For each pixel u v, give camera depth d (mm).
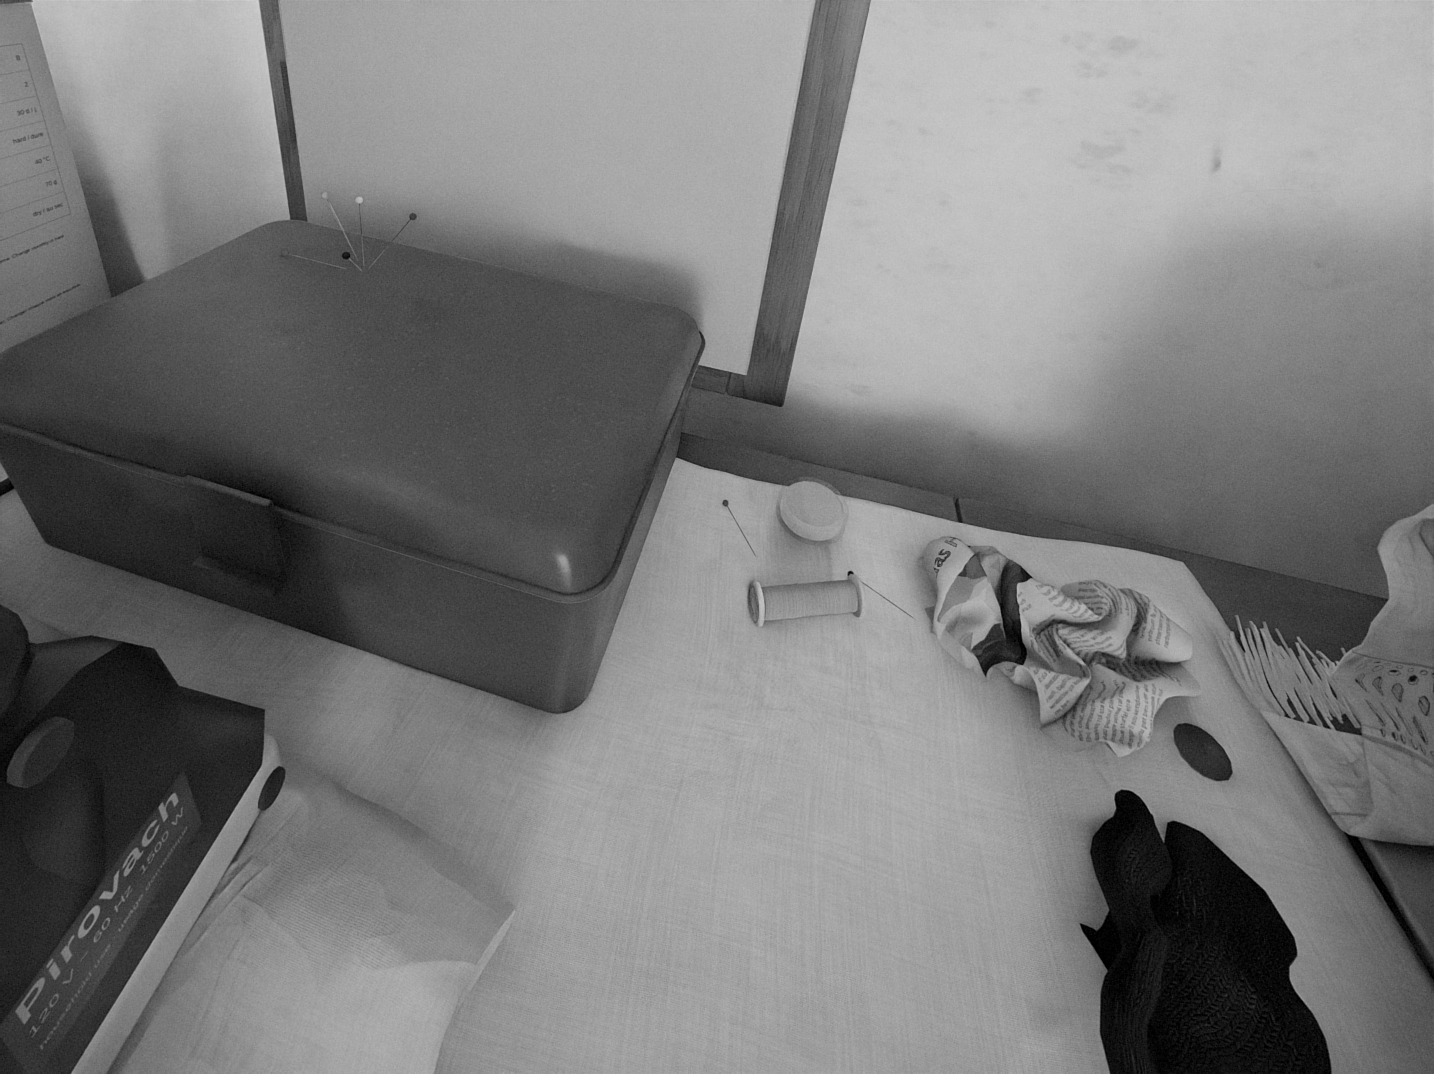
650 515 355
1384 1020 230
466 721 279
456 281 386
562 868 240
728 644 322
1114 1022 205
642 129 445
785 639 327
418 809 250
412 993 188
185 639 294
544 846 245
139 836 180
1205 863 258
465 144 475
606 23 422
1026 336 487
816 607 331
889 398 529
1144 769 294
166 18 524
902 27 423
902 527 398
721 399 562
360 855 223
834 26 413
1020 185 446
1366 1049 223
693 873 243
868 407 536
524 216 489
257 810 232
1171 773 294
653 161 452
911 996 222
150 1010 197
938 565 350
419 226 510
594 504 256
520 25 434
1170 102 410
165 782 187
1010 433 520
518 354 333
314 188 515
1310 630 371
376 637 287
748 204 451
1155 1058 208
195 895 206
